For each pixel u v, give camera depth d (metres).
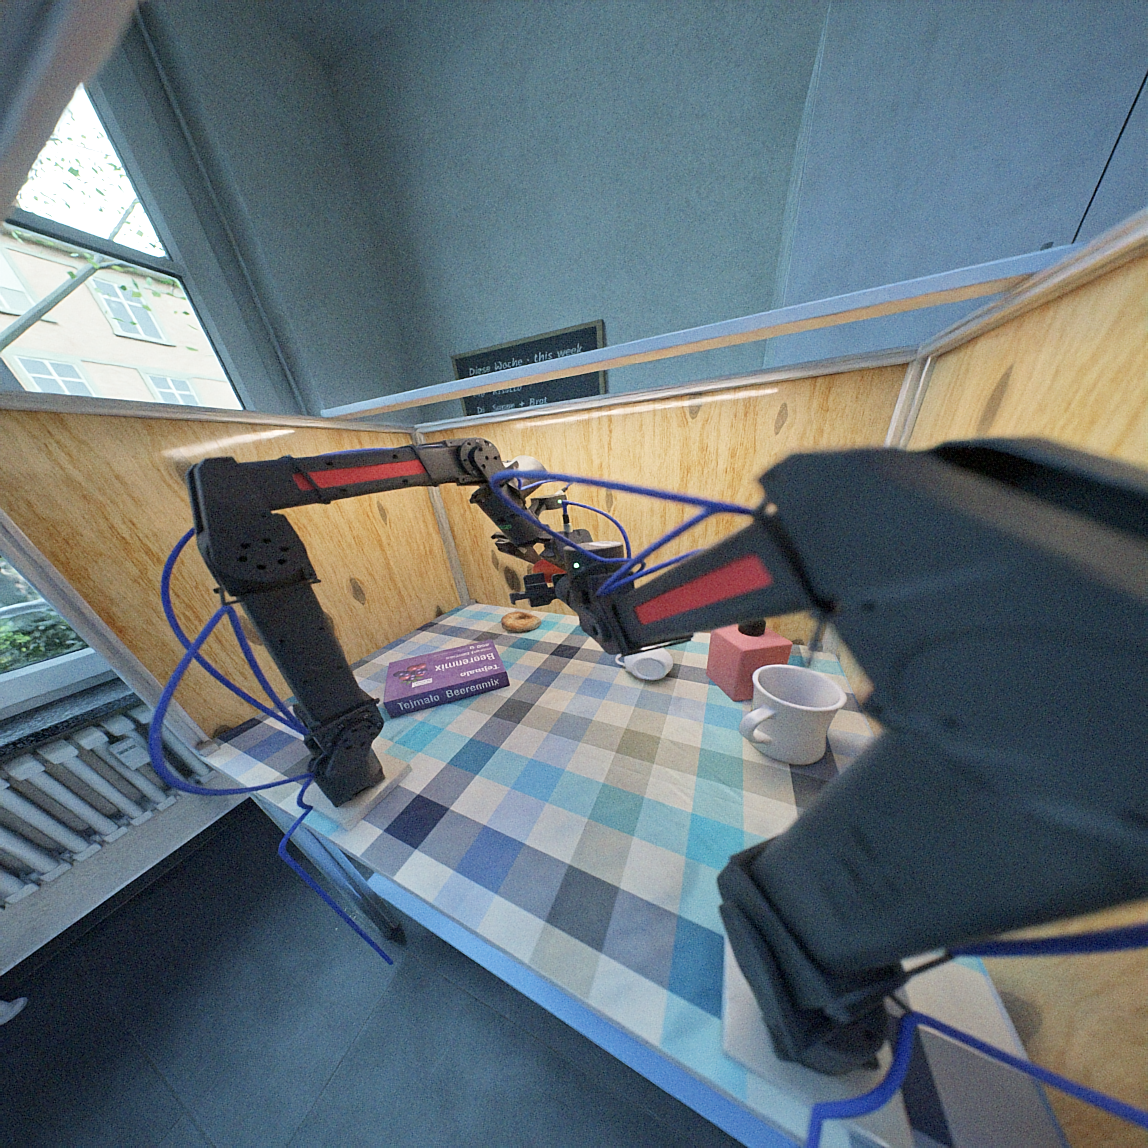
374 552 0.714
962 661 0.068
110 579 0.410
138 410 0.402
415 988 0.738
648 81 0.851
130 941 0.851
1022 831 0.079
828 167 0.608
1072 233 0.551
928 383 0.411
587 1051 0.643
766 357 0.932
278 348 1.080
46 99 0.082
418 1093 0.612
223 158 0.893
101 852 0.891
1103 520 0.096
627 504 0.653
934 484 0.071
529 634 0.766
